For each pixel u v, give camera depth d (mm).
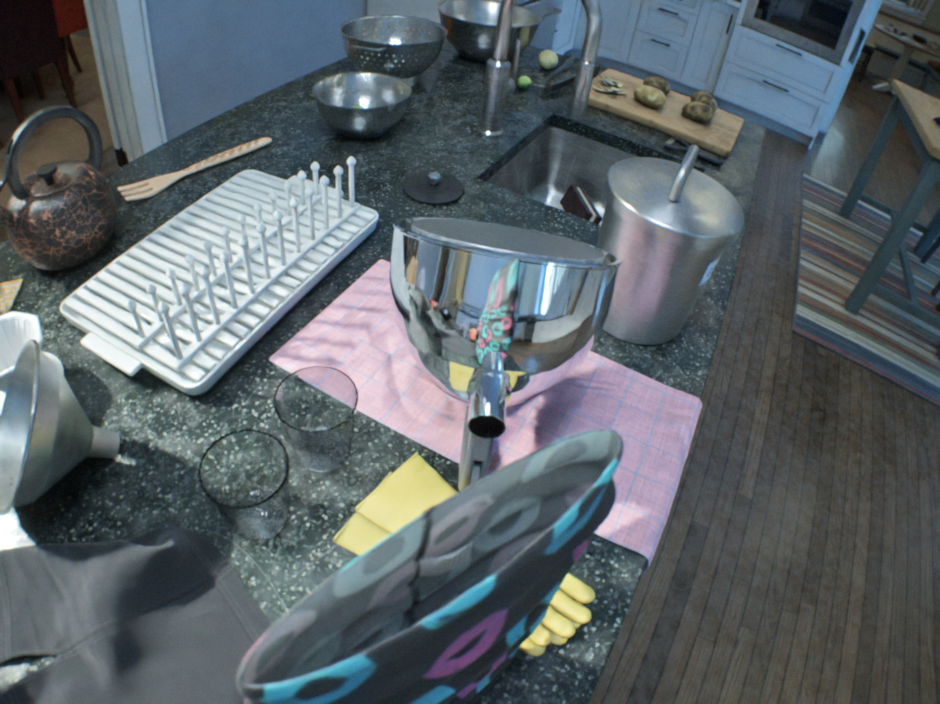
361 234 825
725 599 1445
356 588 215
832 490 1721
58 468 470
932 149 1765
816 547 1570
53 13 2634
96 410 601
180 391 634
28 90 3354
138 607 445
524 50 1577
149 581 456
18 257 767
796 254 2695
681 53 3849
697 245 623
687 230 614
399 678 204
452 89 1300
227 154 982
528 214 952
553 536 209
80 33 4309
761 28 3411
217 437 599
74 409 495
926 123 1983
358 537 539
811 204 3116
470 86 1325
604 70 1538
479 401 462
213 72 2173
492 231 544
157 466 565
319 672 164
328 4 2570
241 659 443
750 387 2011
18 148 628
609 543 562
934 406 2053
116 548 460
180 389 619
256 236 793
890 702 1231
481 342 459
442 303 456
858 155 3945
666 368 739
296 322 728
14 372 525
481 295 442
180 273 724
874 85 6076
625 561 550
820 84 3436
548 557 234
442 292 453
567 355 484
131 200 871
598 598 521
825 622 1399
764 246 2698
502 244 471
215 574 494
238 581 493
